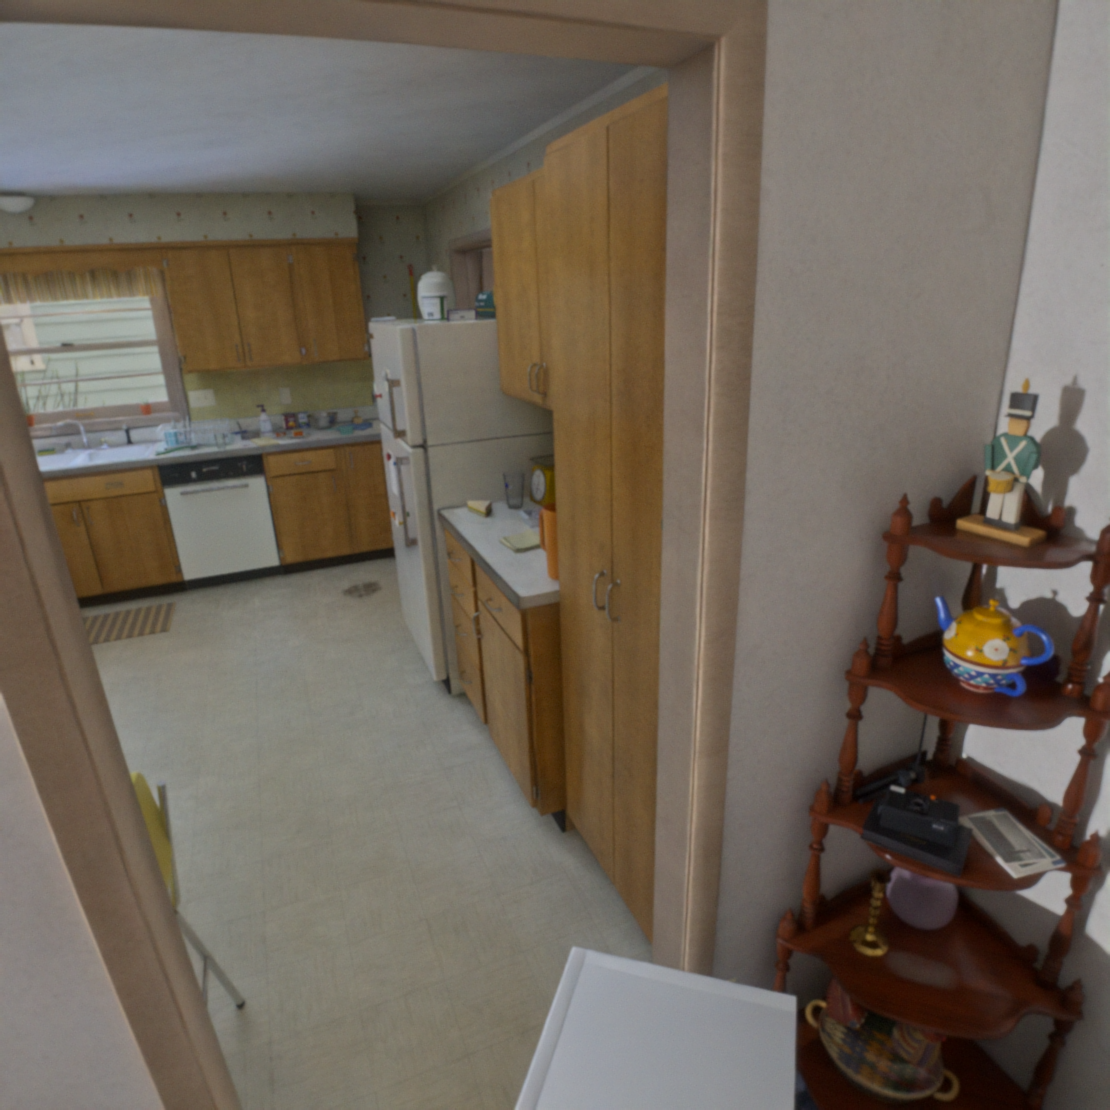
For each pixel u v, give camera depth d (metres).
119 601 4.452
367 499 4.788
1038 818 1.281
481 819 2.503
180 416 4.720
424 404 2.795
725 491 1.064
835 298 1.050
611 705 1.844
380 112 2.555
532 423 2.998
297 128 2.725
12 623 0.744
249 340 4.452
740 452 1.049
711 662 1.163
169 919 1.031
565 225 1.626
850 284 1.053
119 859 0.877
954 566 1.354
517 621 2.166
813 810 1.350
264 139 2.875
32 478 0.791
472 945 2.006
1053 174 1.102
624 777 1.842
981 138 1.066
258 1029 1.770
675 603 1.202
